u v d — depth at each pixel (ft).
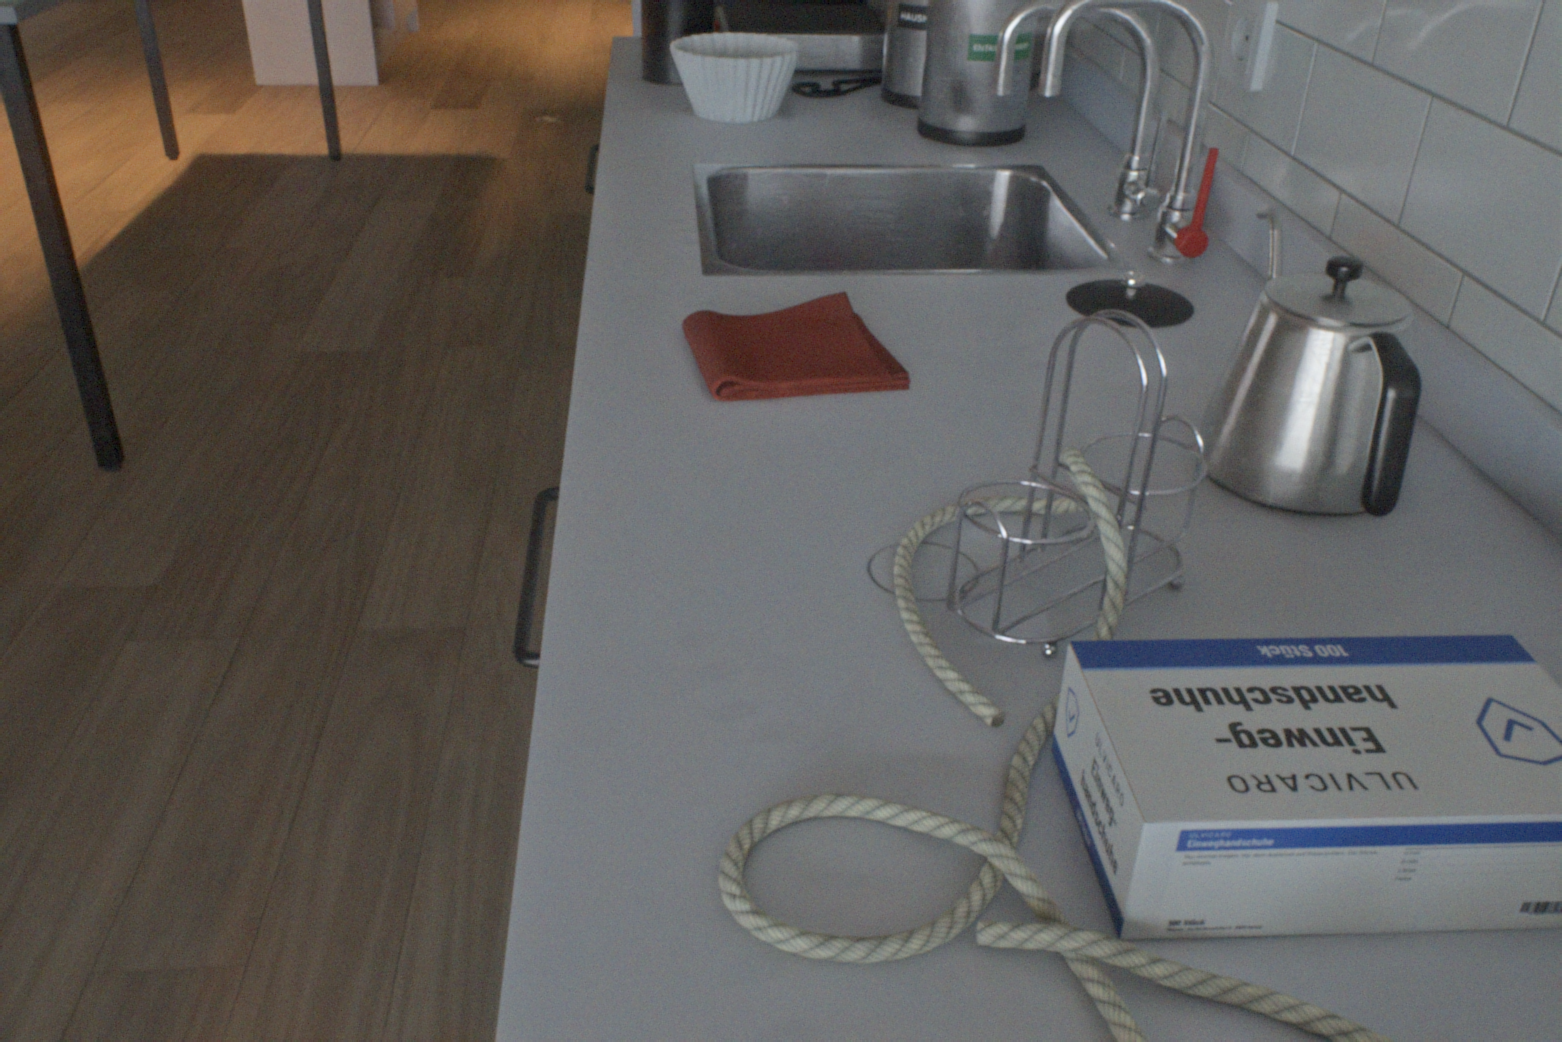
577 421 3.168
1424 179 3.385
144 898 5.774
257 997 5.343
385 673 7.181
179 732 6.722
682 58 5.533
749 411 3.238
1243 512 2.873
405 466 9.181
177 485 8.874
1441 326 3.294
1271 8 4.161
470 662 7.284
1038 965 1.797
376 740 6.707
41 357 10.575
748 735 2.193
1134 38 4.358
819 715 2.243
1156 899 1.799
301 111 17.393
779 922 1.809
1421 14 3.384
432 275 12.362
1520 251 3.014
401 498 8.802
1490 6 3.105
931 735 2.205
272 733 6.733
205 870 5.923
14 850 5.998
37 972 5.421
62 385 10.145
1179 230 4.125
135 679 7.081
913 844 1.987
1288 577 2.653
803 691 2.298
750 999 1.737
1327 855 1.777
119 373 10.356
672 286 3.951
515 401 10.106
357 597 7.796
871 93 6.143
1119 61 5.592
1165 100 5.095
